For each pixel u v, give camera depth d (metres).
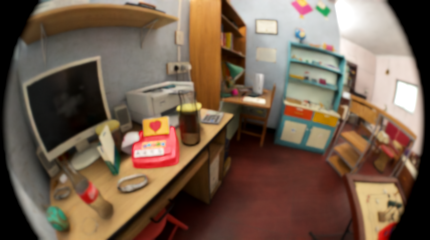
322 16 0.779
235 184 1.067
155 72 0.765
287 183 0.999
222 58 1.390
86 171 0.254
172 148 0.384
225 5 0.855
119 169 0.309
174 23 0.750
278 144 1.633
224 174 1.127
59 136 0.185
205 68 1.000
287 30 1.187
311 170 1.087
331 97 1.203
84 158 0.286
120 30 0.423
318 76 1.217
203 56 0.961
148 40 0.622
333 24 0.736
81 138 0.282
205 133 0.543
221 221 0.725
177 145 0.430
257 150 1.539
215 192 0.989
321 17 0.798
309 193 0.819
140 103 0.512
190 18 0.847
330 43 0.917
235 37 1.551
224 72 1.353
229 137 1.613
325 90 1.226
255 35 1.445
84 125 0.293
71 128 0.238
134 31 0.505
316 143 1.290
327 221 0.471
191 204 0.865
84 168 0.262
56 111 0.168
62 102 0.189
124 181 0.271
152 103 0.509
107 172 0.284
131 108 0.585
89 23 0.218
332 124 1.088
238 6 1.319
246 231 0.628
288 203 0.789
